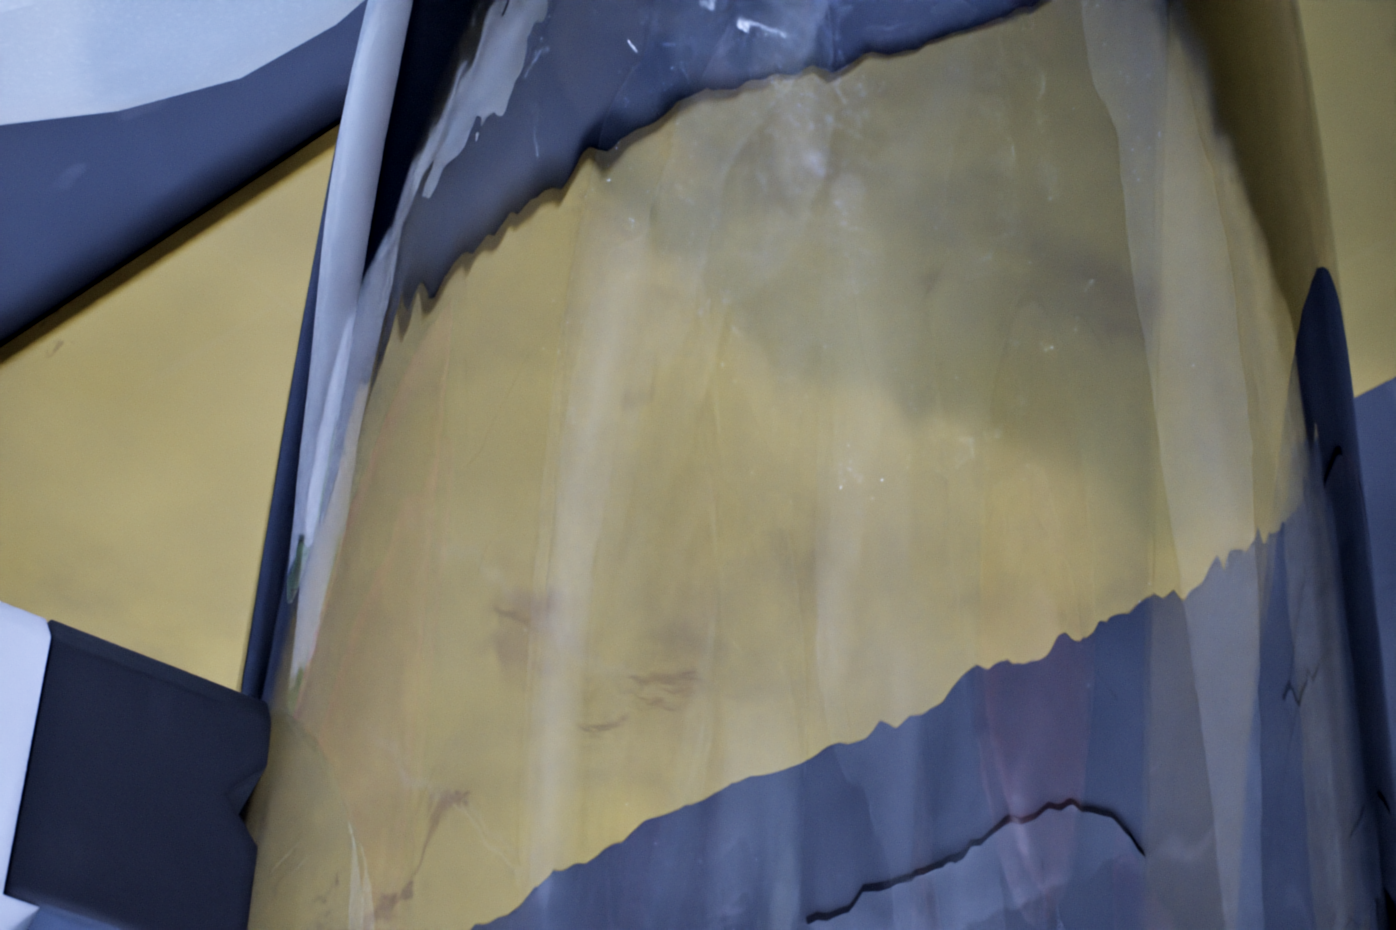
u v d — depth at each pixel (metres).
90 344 0.418
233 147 0.405
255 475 0.432
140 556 0.443
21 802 0.135
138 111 0.402
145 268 0.411
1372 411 0.425
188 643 0.454
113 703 0.141
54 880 0.132
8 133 0.405
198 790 0.140
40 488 0.436
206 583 0.446
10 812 0.134
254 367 0.420
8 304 0.423
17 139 0.406
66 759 0.137
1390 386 0.422
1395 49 0.379
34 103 0.314
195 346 0.418
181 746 0.141
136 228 0.414
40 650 0.141
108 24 0.302
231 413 0.425
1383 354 0.410
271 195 0.401
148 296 0.413
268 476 0.432
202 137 0.404
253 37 0.312
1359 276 0.402
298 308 0.413
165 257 0.409
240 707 0.144
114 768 0.138
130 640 0.454
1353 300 0.404
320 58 0.395
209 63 0.313
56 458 0.432
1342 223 0.396
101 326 0.416
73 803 0.136
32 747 0.137
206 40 0.309
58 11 0.299
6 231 0.415
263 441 0.428
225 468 0.432
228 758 0.142
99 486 0.435
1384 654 0.466
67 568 0.446
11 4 0.298
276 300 0.412
